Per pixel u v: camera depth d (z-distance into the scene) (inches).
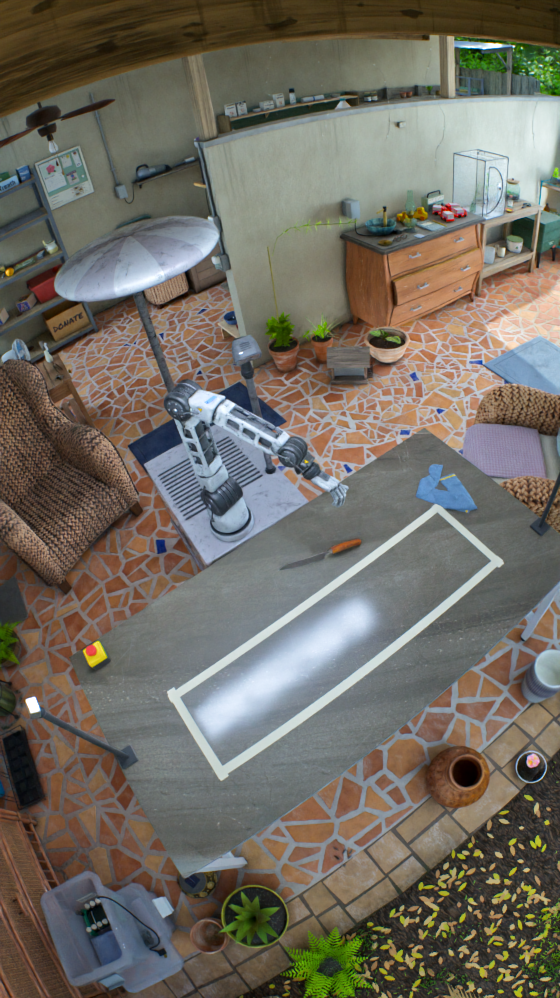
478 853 67.13
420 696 57.35
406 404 133.93
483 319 157.27
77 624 103.64
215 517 79.27
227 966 59.56
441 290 148.47
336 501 63.76
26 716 90.76
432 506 74.50
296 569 70.71
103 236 60.21
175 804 52.20
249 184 110.98
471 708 83.27
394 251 127.69
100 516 108.44
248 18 8.69
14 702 91.76
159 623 67.79
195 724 58.35
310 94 178.08
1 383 100.65
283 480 89.16
